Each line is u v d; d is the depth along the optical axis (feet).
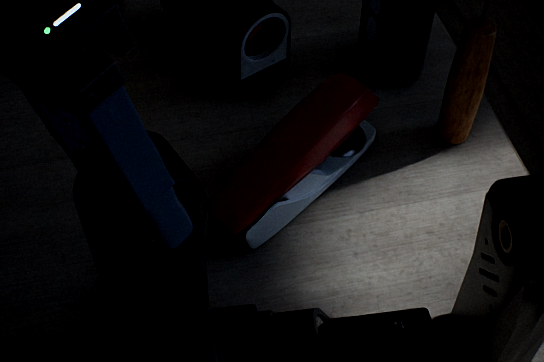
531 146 5.184
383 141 1.818
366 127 1.804
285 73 1.956
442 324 1.514
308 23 2.083
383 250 1.623
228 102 1.886
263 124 1.842
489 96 5.477
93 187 1.169
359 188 1.727
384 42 1.833
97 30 0.854
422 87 1.937
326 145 1.610
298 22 2.084
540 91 5.525
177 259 1.291
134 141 0.991
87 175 1.181
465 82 1.658
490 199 1.244
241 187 1.559
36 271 1.567
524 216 1.126
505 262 1.203
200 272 1.362
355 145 1.768
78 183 1.195
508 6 6.148
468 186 1.738
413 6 1.743
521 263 1.153
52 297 1.530
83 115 0.904
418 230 1.658
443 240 1.642
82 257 1.593
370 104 1.684
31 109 1.858
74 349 1.459
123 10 2.103
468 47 1.598
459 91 1.681
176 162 1.195
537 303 1.204
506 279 1.213
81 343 1.467
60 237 1.623
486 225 1.270
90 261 1.587
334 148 1.645
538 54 5.784
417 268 1.596
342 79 1.674
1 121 1.831
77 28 0.834
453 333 1.501
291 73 1.956
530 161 5.097
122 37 0.884
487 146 1.817
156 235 1.131
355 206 1.695
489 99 5.457
